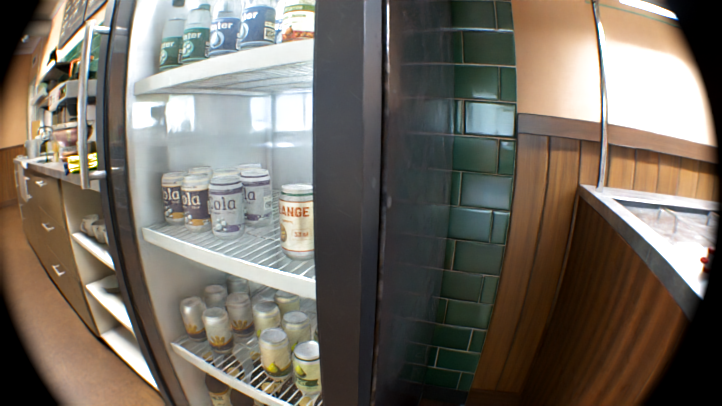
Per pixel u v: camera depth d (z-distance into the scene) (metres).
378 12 0.300
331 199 0.319
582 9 0.642
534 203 0.817
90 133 1.157
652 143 0.610
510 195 0.843
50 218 1.092
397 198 0.407
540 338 0.860
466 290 0.941
